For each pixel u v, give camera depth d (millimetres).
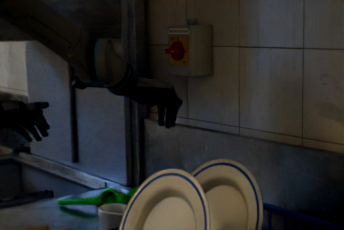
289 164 1342
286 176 1352
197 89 1637
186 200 1018
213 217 1114
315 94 1329
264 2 1418
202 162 1574
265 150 1394
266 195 1407
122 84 1143
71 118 1987
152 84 1183
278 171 1370
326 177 1266
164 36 1726
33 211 1558
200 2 1592
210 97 1599
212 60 1570
